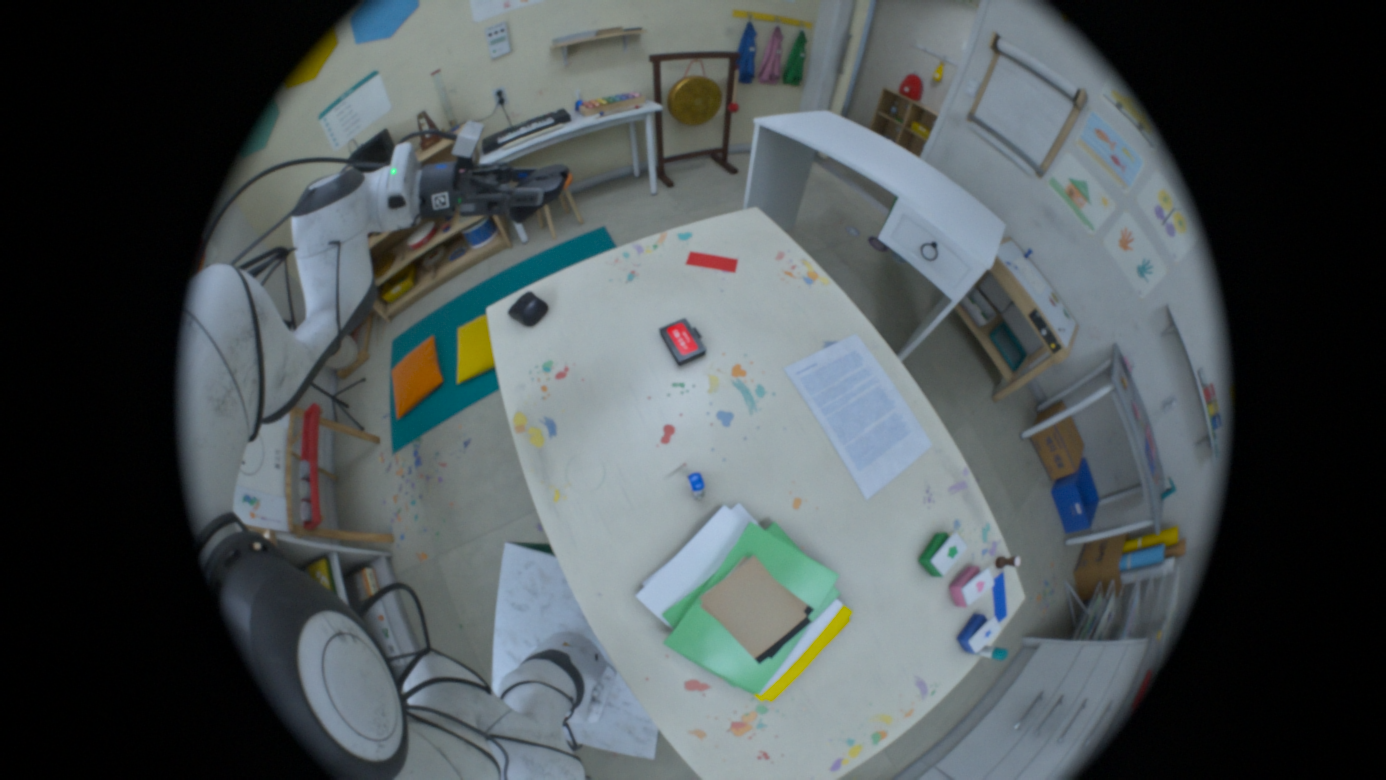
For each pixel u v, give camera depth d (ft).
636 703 1.516
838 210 6.021
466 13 1.299
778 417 1.927
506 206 0.939
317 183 0.322
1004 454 3.914
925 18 3.233
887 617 1.449
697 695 1.278
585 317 2.172
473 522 3.321
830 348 2.137
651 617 1.458
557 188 1.066
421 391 3.778
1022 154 2.400
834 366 2.082
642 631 1.423
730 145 6.647
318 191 0.316
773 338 2.150
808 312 2.258
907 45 4.708
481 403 3.964
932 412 1.982
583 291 2.270
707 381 2.004
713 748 1.122
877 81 6.879
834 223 5.784
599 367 2.018
